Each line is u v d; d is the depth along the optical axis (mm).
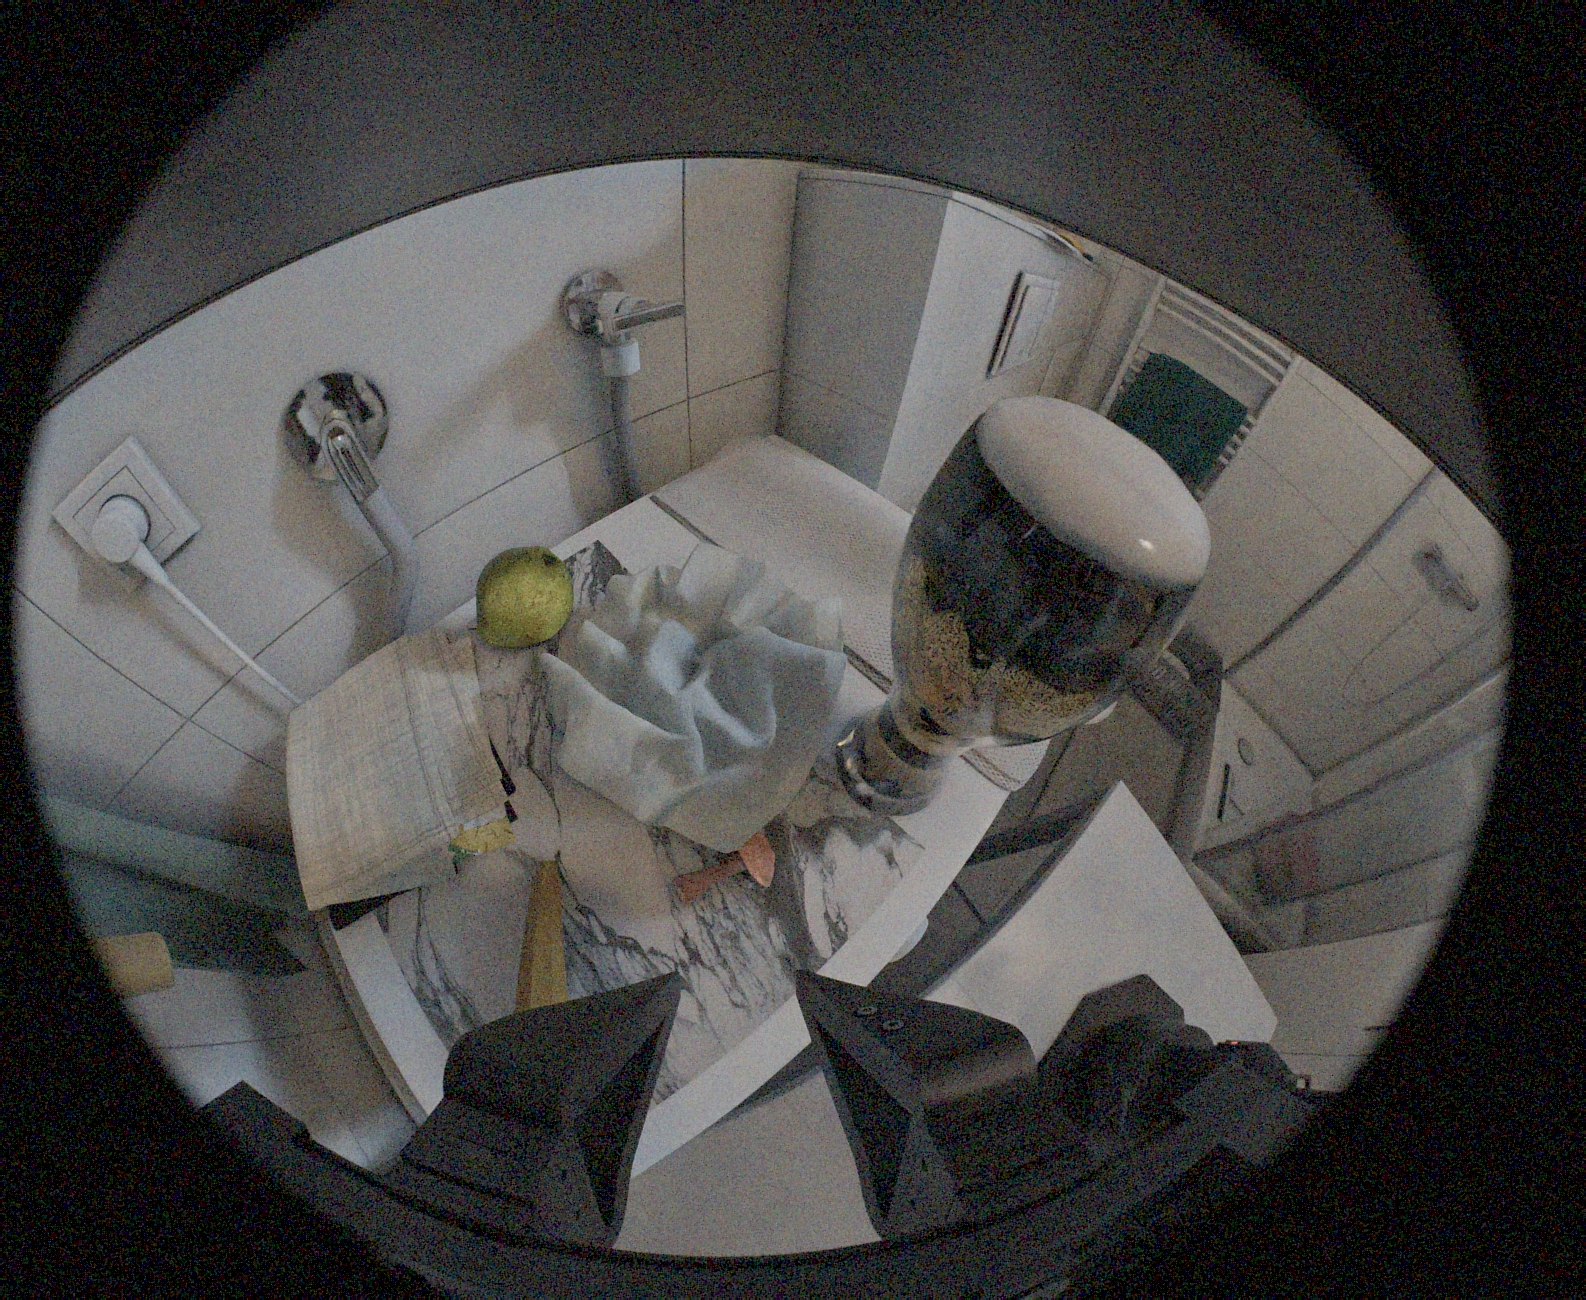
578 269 256
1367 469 447
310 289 126
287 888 228
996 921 320
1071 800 1024
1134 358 897
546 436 339
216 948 142
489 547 362
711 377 432
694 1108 131
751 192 294
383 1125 175
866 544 357
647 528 377
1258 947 576
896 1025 52
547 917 175
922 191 248
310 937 322
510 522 365
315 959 302
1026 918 299
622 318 234
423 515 290
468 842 202
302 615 234
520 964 155
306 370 154
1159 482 70
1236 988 198
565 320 280
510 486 342
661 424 428
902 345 367
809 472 425
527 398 302
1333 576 653
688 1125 124
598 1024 54
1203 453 855
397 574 269
